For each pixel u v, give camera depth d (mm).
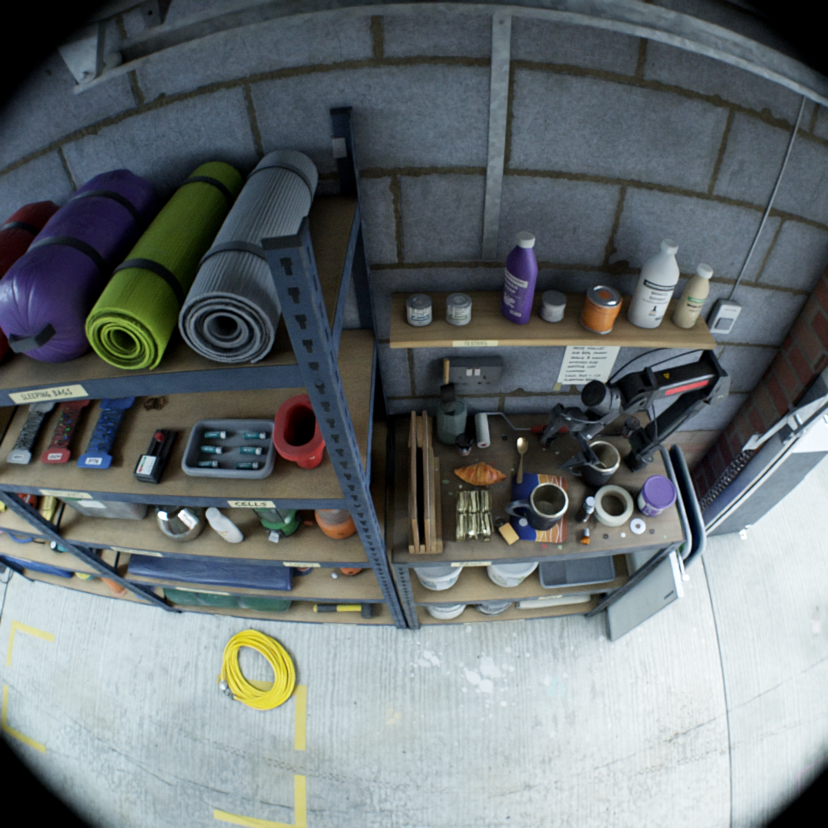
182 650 1765
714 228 853
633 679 1671
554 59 596
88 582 1825
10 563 1734
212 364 562
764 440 1166
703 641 1731
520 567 1394
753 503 1743
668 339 941
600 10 386
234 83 610
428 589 1515
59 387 565
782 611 1748
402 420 1393
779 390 1172
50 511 1182
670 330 958
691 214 832
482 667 1758
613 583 1495
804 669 1536
